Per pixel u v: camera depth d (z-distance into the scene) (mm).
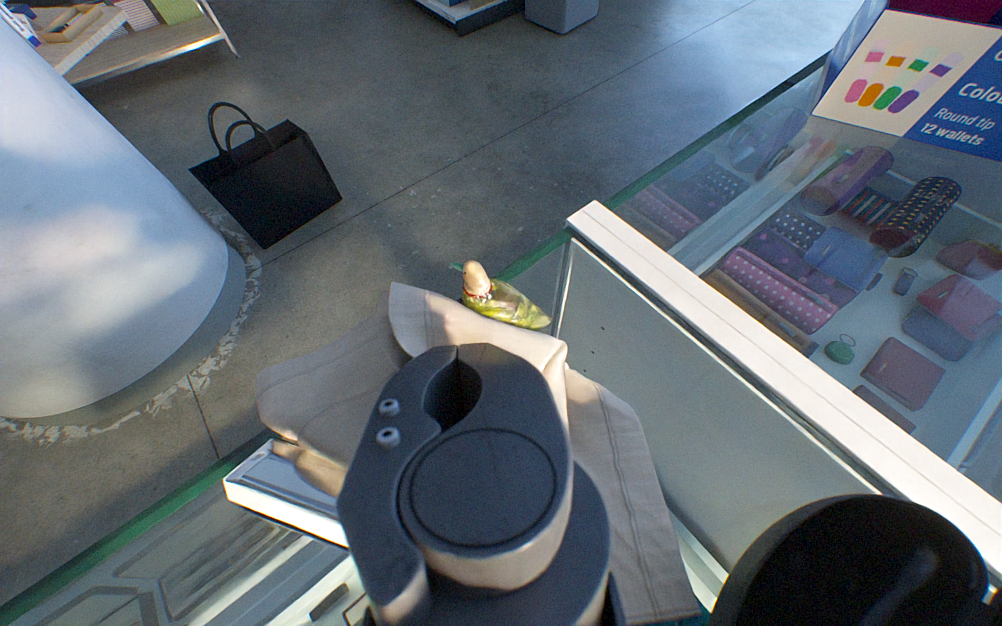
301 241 1601
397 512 92
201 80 2282
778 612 194
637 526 215
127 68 2122
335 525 196
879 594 197
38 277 883
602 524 95
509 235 1576
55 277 909
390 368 269
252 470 209
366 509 88
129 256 1043
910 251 700
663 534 213
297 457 223
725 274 742
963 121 348
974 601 172
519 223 1607
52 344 971
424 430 112
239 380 1293
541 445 104
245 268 1538
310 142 1457
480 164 1806
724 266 762
